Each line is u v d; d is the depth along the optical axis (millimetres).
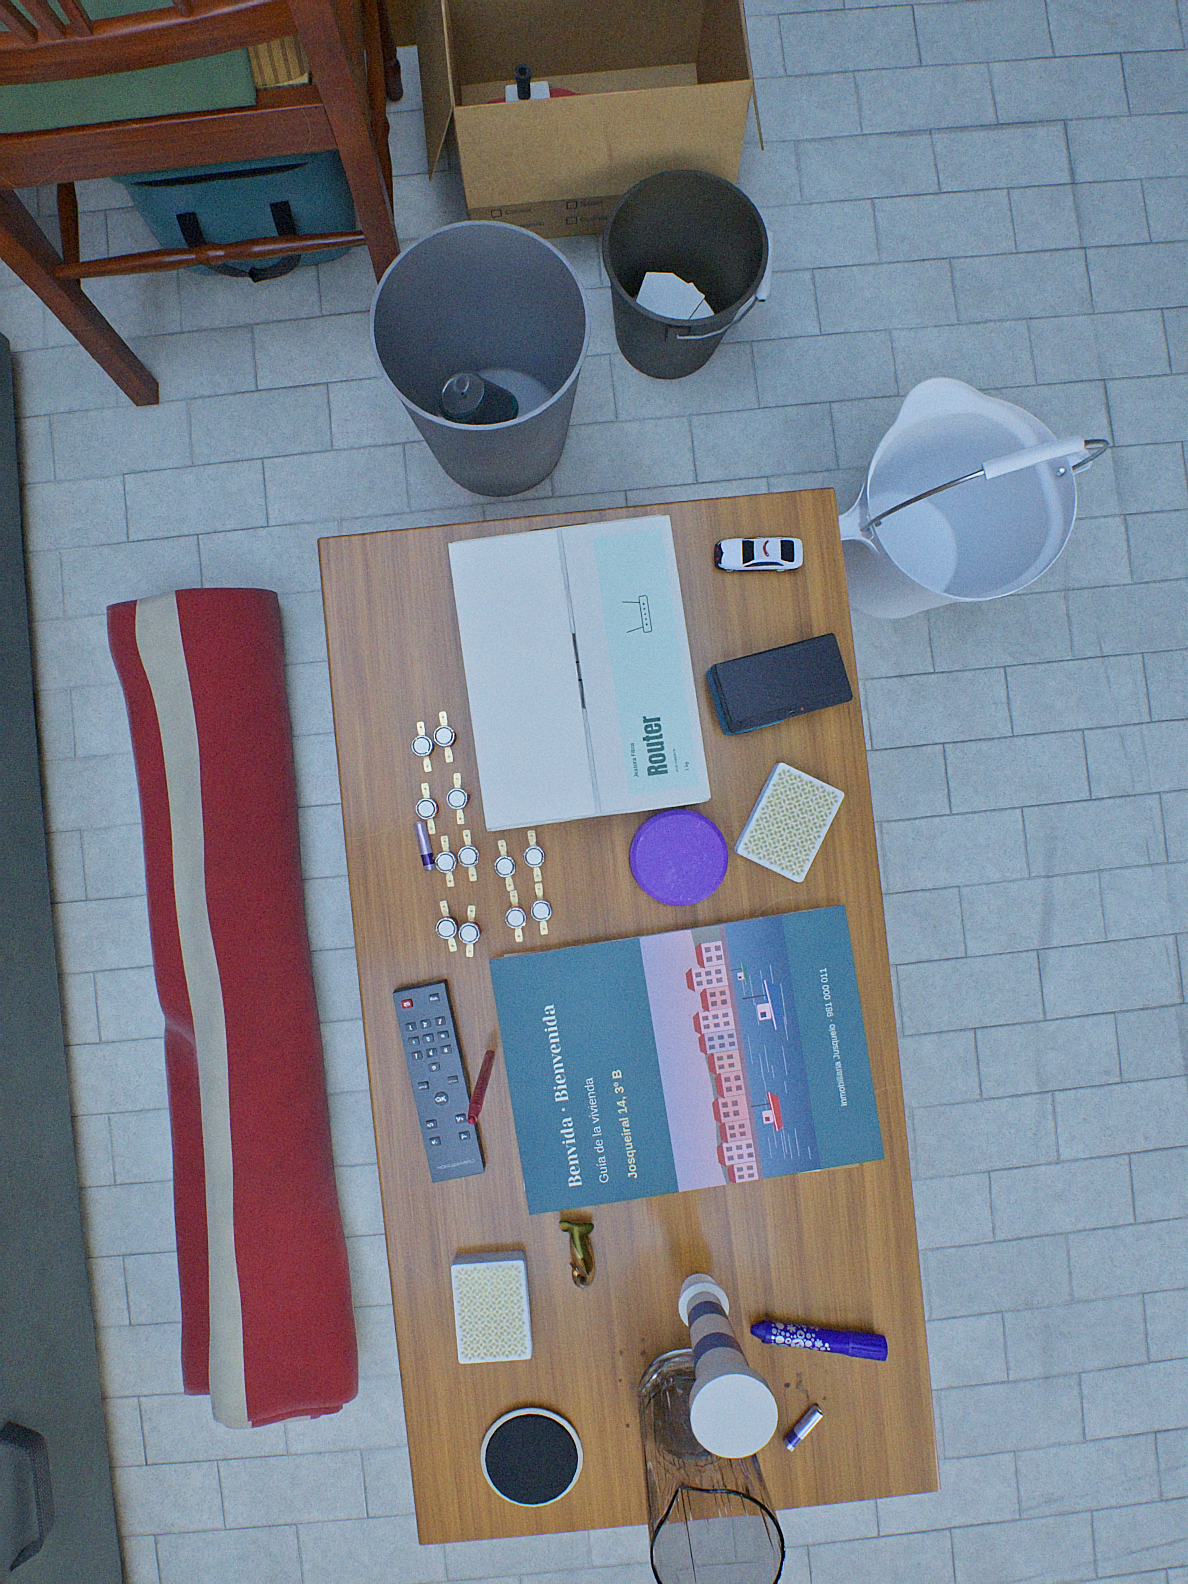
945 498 1139
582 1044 737
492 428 914
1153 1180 1162
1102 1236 1159
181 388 1201
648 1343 745
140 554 1193
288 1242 1062
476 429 914
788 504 769
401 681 765
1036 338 1201
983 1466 1149
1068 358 1200
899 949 1173
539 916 742
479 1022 755
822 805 744
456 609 767
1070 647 1187
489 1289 731
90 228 1209
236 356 1202
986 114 1213
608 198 1136
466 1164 734
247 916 1063
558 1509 740
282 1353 1050
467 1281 731
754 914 757
